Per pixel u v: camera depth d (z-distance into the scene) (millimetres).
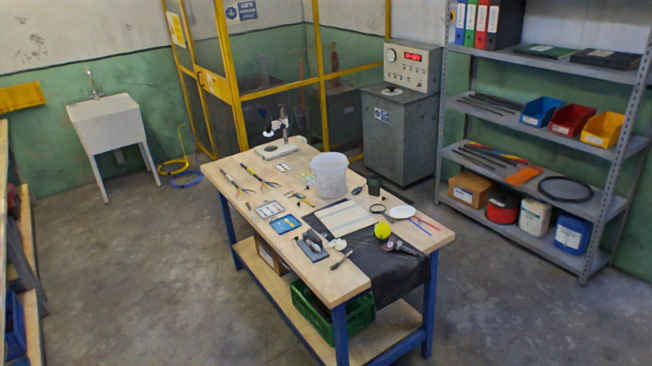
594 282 2776
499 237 3245
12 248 2575
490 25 2723
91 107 4114
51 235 3685
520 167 3066
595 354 2315
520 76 3017
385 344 2168
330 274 1757
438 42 3538
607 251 2881
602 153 2378
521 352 2355
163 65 4460
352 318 2331
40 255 3443
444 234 1940
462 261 3036
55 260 3371
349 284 1699
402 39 3852
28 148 4053
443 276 2916
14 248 2590
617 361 2270
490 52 2764
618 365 2249
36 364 2210
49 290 3067
